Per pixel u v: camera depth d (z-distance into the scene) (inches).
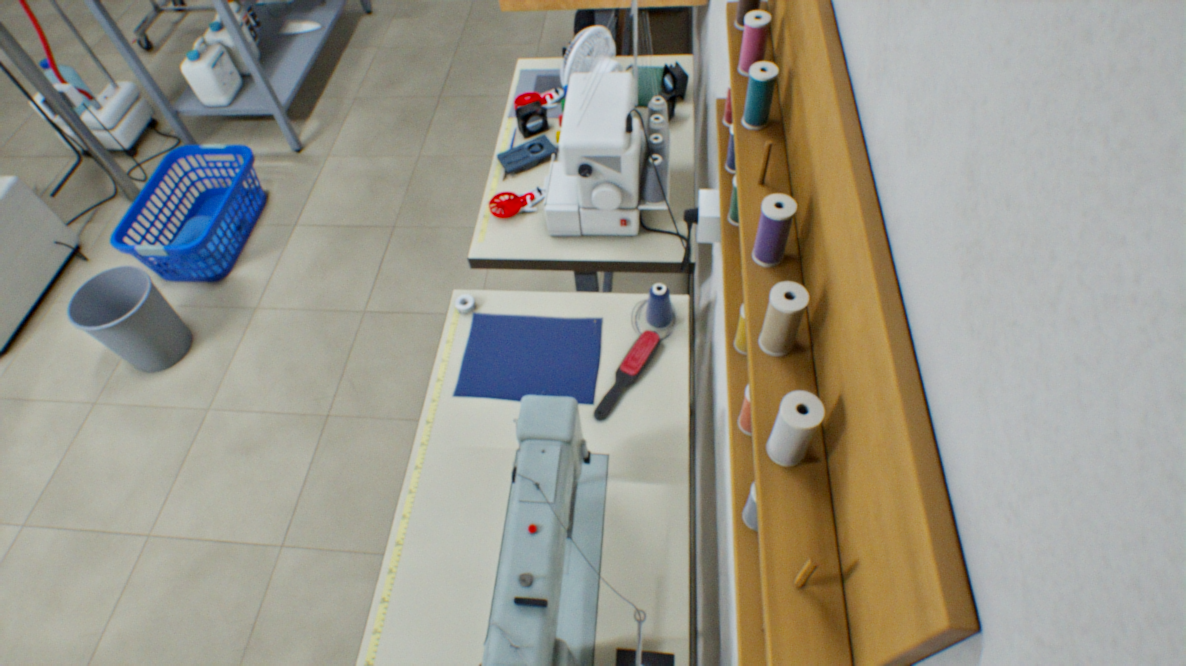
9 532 83.46
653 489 48.36
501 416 53.01
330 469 84.69
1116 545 7.14
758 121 24.44
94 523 83.17
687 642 42.24
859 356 14.59
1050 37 8.67
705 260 72.11
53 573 79.81
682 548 45.71
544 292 60.10
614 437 51.06
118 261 110.58
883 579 12.65
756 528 21.01
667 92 71.01
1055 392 8.32
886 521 12.59
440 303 99.18
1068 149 8.21
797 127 22.15
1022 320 9.12
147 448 88.89
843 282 16.04
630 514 47.42
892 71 14.67
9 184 100.00
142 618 75.74
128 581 78.42
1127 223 7.13
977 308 10.42
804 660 14.37
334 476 84.06
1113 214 7.36
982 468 10.10
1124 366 7.11
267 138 126.89
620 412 52.28
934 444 11.66
